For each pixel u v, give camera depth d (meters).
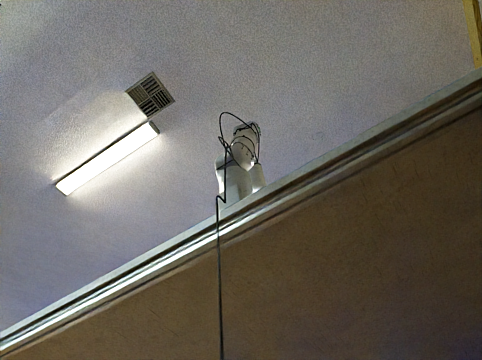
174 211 3.157
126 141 2.647
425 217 0.762
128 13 2.179
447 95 0.594
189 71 2.428
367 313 0.967
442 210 0.753
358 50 2.423
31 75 2.355
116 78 2.416
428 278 0.894
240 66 2.433
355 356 1.109
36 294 3.703
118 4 2.144
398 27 2.347
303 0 2.210
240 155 0.963
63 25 2.188
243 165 0.974
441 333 1.069
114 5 2.146
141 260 0.787
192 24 2.248
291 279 0.852
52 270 3.499
